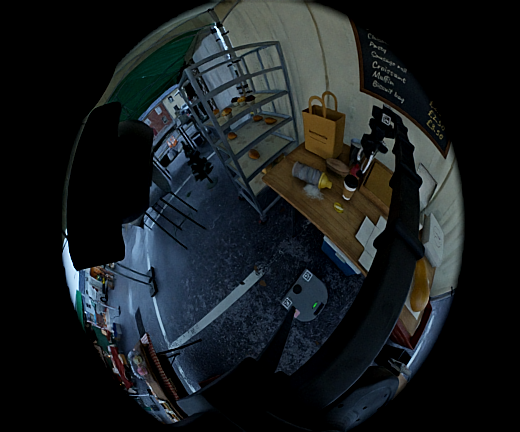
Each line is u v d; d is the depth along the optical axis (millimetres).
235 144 912
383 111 177
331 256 1020
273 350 194
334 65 331
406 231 68
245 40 437
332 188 567
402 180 93
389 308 56
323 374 54
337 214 509
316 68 433
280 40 345
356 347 55
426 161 195
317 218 531
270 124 909
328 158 569
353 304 98
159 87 1475
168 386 272
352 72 286
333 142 518
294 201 599
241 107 746
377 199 425
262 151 1121
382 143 298
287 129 1176
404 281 57
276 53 478
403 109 164
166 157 2708
